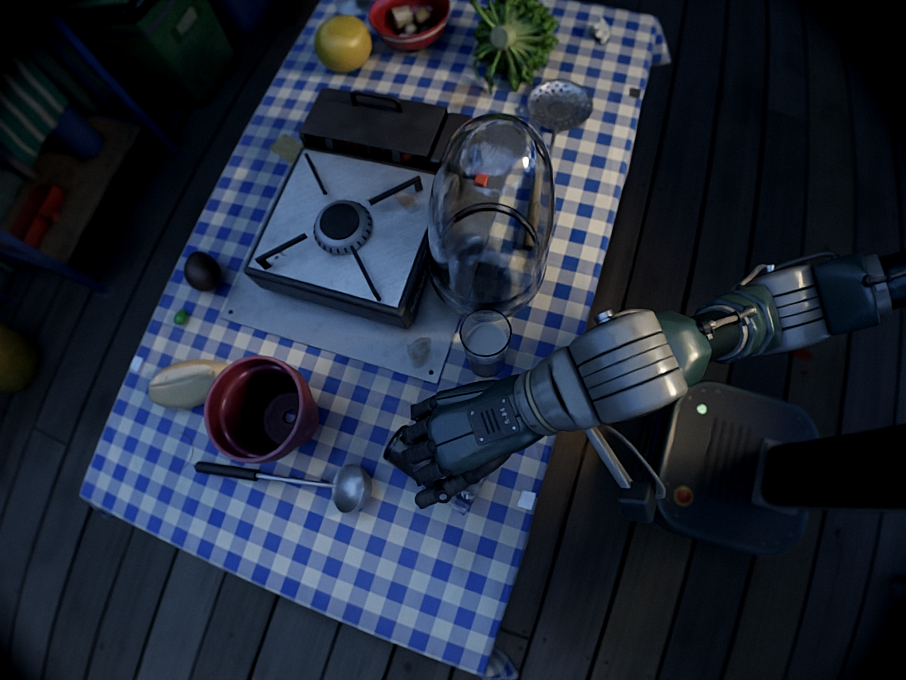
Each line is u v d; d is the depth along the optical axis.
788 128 1.562
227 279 0.791
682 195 1.540
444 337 0.719
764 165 1.534
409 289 0.665
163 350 0.771
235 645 1.331
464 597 0.628
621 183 0.758
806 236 1.456
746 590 1.226
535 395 0.371
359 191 0.710
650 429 1.260
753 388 1.357
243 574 0.665
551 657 1.239
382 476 0.680
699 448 1.107
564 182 0.768
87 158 1.621
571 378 0.364
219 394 0.624
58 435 1.570
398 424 0.697
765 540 1.036
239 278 0.785
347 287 0.672
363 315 0.711
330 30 0.797
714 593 1.231
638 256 1.502
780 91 1.607
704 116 1.610
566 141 0.788
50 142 1.685
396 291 0.662
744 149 1.559
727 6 1.750
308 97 0.875
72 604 1.411
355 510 0.632
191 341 0.769
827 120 1.558
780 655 1.164
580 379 0.363
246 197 0.830
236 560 0.672
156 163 1.828
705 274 1.462
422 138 0.700
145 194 1.792
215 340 0.765
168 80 1.732
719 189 1.530
